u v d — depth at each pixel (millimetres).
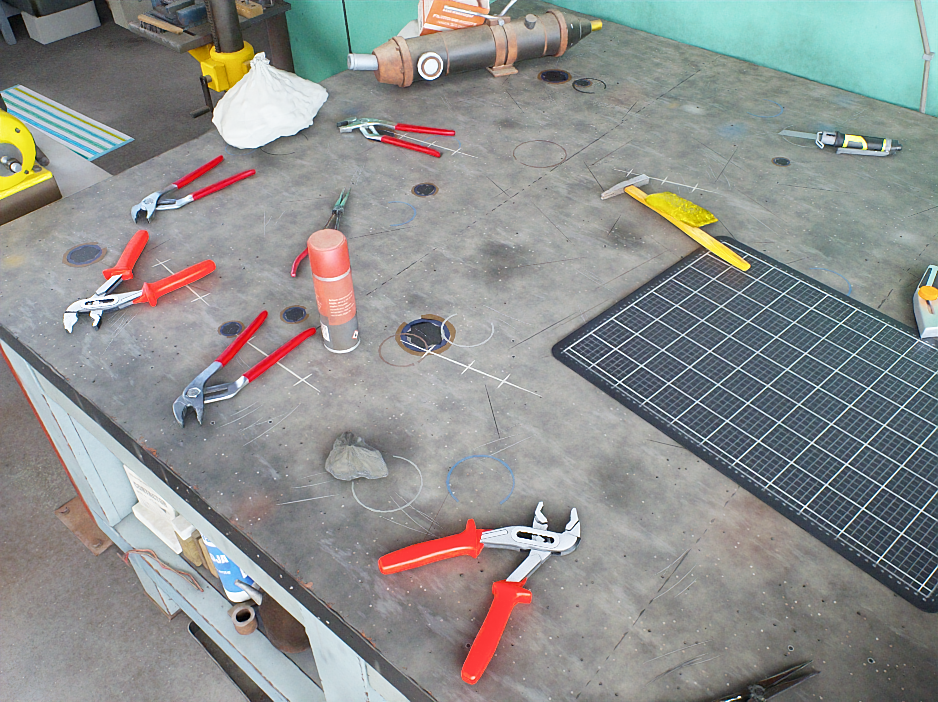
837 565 987
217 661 1895
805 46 1918
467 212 1538
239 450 1124
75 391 1215
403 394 1198
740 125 1769
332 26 2977
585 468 1096
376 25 2824
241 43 2641
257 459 1112
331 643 1072
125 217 1535
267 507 1054
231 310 1338
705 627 930
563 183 1609
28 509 2218
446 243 1468
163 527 1710
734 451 1111
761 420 1151
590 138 1736
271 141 1737
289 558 1000
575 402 1183
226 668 1882
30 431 2420
